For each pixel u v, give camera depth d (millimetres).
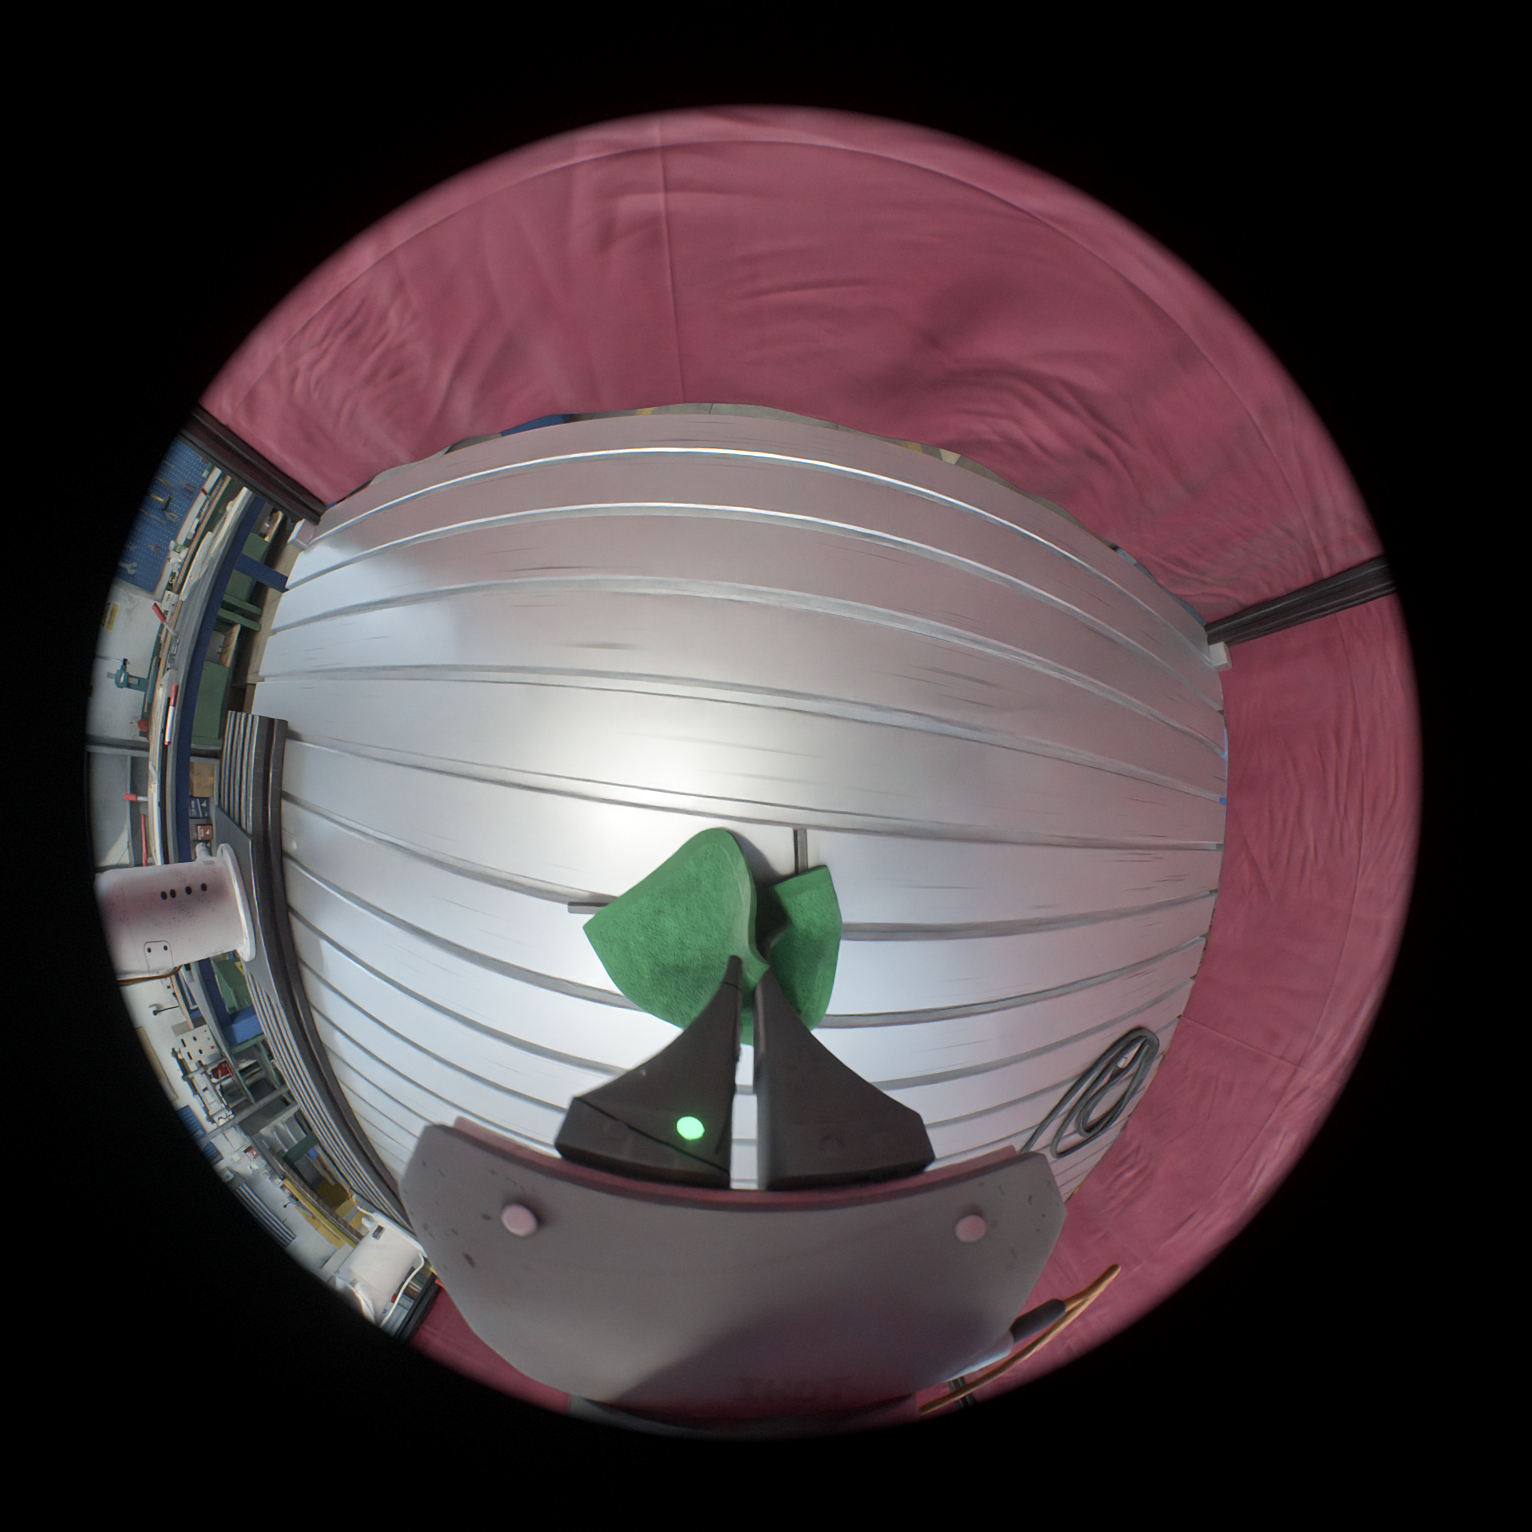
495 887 175
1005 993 186
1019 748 206
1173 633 223
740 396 190
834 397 176
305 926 158
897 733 190
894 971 184
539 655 183
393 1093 154
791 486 195
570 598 185
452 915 172
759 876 183
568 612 184
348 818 169
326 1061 141
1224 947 172
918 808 189
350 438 113
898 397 161
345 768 171
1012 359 99
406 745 175
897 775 189
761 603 190
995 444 179
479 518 184
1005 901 189
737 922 138
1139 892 196
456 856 174
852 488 197
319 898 162
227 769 118
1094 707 200
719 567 190
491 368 121
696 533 190
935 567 197
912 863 187
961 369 124
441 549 182
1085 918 204
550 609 184
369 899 167
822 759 187
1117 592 209
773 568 191
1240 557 104
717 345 141
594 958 176
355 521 182
